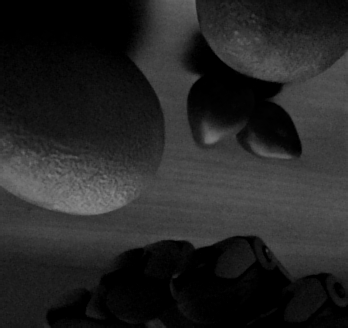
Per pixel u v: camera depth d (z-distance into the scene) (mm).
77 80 216
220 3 192
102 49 227
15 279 430
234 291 138
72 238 410
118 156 229
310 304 135
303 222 420
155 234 415
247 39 193
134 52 266
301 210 405
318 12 184
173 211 390
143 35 258
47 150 216
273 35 189
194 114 272
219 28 197
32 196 233
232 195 379
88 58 221
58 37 220
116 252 434
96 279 450
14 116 213
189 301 138
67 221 389
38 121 213
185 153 336
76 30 227
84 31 229
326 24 187
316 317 135
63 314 152
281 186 375
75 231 402
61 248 421
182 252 164
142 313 147
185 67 277
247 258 148
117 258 154
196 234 421
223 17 193
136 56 269
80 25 233
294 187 378
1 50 214
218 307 137
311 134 331
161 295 147
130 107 228
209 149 335
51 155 218
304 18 185
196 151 335
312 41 190
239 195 380
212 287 136
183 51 269
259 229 423
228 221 408
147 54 268
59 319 152
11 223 386
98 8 243
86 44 223
